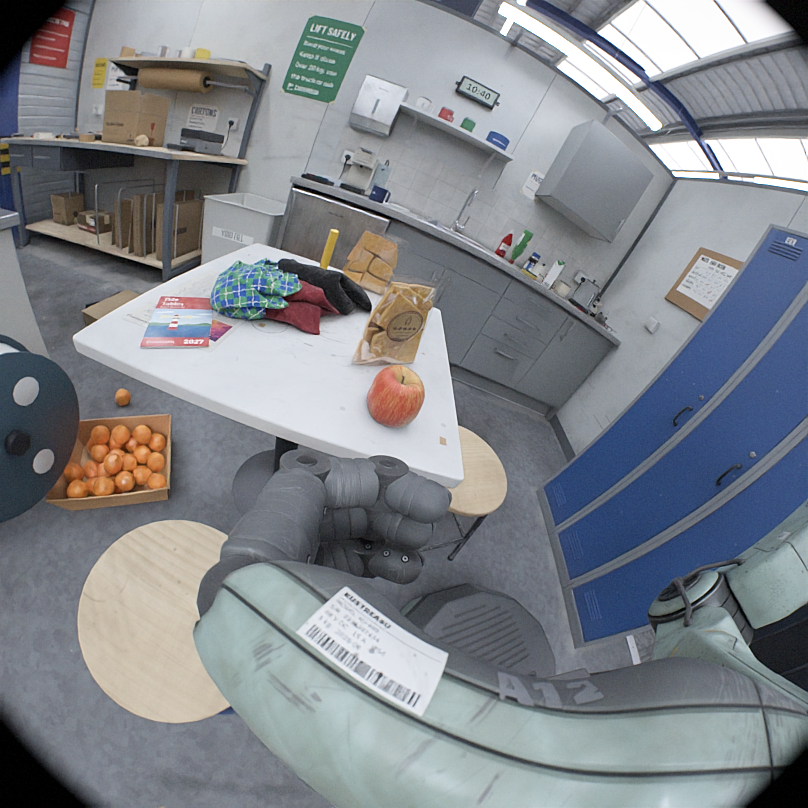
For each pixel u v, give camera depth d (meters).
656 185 1.447
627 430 1.085
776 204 0.666
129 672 0.171
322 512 0.083
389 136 1.437
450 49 1.040
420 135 1.440
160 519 0.651
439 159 1.546
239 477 0.894
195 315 0.360
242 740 0.339
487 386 2.145
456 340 1.833
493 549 1.136
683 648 0.114
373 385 0.358
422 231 1.402
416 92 1.245
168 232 1.143
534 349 1.855
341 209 1.286
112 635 0.190
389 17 0.892
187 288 0.402
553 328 1.747
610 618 0.783
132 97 0.654
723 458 0.635
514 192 1.662
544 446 1.962
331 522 0.107
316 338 0.459
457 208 1.758
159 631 0.233
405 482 0.104
